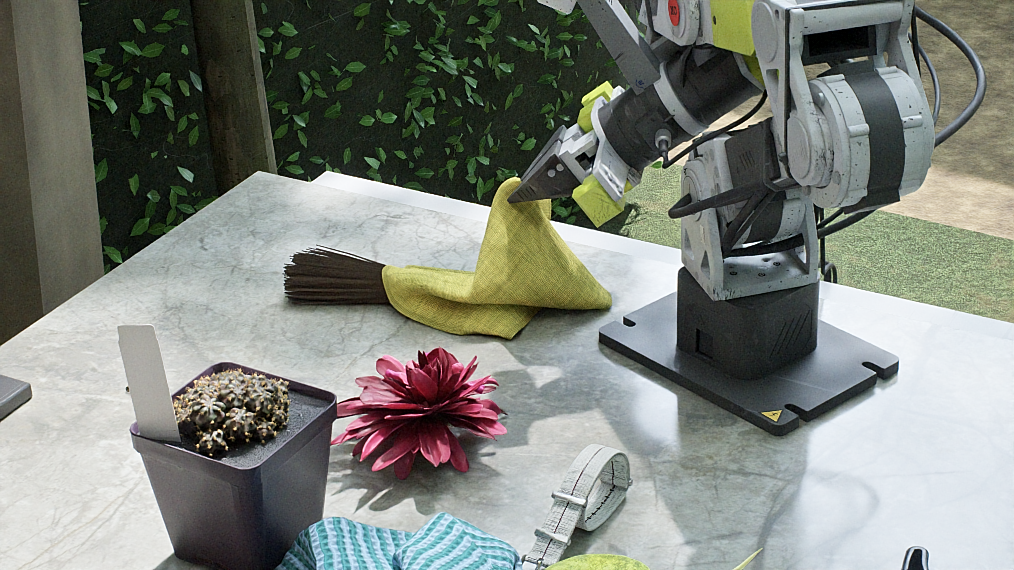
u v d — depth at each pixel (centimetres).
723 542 126.6
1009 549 125.0
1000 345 146.3
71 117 172.5
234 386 122.0
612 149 144.3
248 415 120.9
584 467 126.7
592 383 143.6
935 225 342.1
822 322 148.1
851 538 126.5
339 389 144.0
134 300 156.4
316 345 149.5
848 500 130.1
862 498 130.2
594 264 159.0
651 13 141.5
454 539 120.2
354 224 166.4
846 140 117.4
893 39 122.1
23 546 128.6
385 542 124.0
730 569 124.1
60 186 171.5
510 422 139.5
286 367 146.8
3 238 165.9
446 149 295.4
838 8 119.2
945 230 340.4
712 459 134.7
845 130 117.4
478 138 303.3
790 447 135.6
